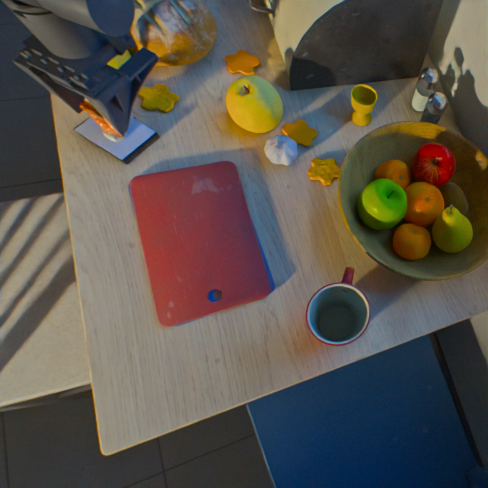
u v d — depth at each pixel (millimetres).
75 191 482
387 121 657
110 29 347
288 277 523
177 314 463
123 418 422
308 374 491
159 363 448
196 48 552
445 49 702
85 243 467
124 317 453
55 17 357
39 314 655
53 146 1156
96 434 966
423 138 596
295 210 557
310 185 577
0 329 633
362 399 760
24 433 928
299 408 722
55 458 929
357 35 559
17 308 649
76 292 680
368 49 594
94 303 449
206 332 473
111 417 419
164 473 981
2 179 1089
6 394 609
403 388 789
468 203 616
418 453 757
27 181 1105
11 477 896
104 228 478
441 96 595
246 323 489
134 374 438
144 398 433
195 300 474
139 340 450
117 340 444
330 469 704
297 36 550
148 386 438
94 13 327
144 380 439
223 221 515
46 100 1193
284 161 552
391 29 573
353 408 749
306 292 524
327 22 518
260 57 625
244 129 576
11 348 629
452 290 588
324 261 545
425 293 574
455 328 1057
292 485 679
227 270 496
